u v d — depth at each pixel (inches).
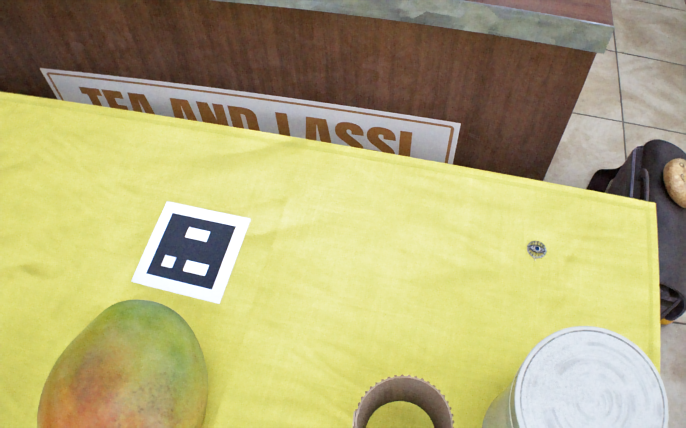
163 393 15.81
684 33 72.75
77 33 28.65
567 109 26.51
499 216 23.30
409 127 30.03
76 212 23.60
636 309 21.06
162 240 22.86
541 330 20.74
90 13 27.22
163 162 24.90
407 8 22.60
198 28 26.90
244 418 19.21
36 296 21.56
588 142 62.72
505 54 24.58
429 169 24.54
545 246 22.55
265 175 24.46
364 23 24.78
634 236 22.72
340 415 19.26
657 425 13.81
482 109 27.79
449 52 25.19
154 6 26.14
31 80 32.93
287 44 26.75
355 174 24.44
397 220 23.25
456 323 20.95
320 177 24.38
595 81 67.65
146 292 21.68
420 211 23.46
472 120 28.61
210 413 19.29
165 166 24.79
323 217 23.36
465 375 19.93
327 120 30.89
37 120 26.39
